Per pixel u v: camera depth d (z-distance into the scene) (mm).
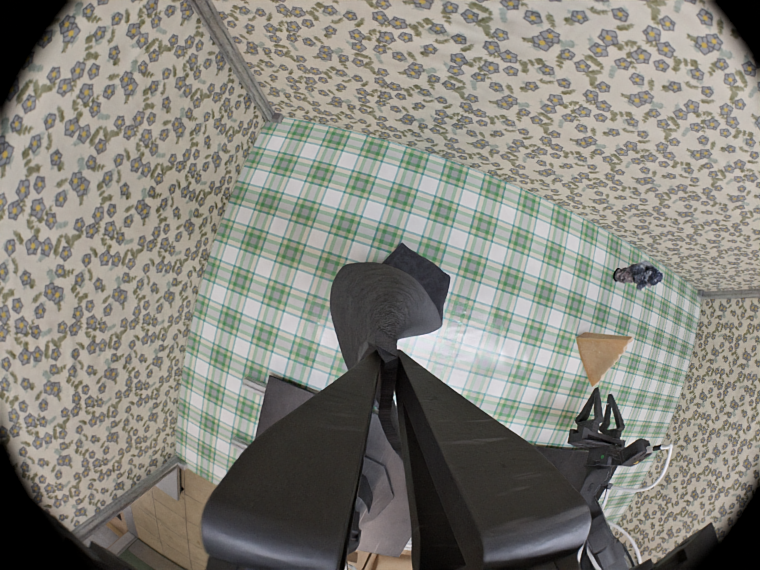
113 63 160
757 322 317
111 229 270
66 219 186
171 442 497
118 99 198
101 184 228
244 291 546
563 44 206
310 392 511
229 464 519
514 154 462
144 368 395
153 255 375
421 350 547
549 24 189
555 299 559
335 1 238
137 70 202
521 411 542
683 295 569
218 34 284
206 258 540
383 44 303
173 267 438
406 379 81
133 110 231
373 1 231
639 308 563
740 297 399
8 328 106
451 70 320
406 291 169
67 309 209
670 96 177
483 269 559
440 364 546
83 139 173
